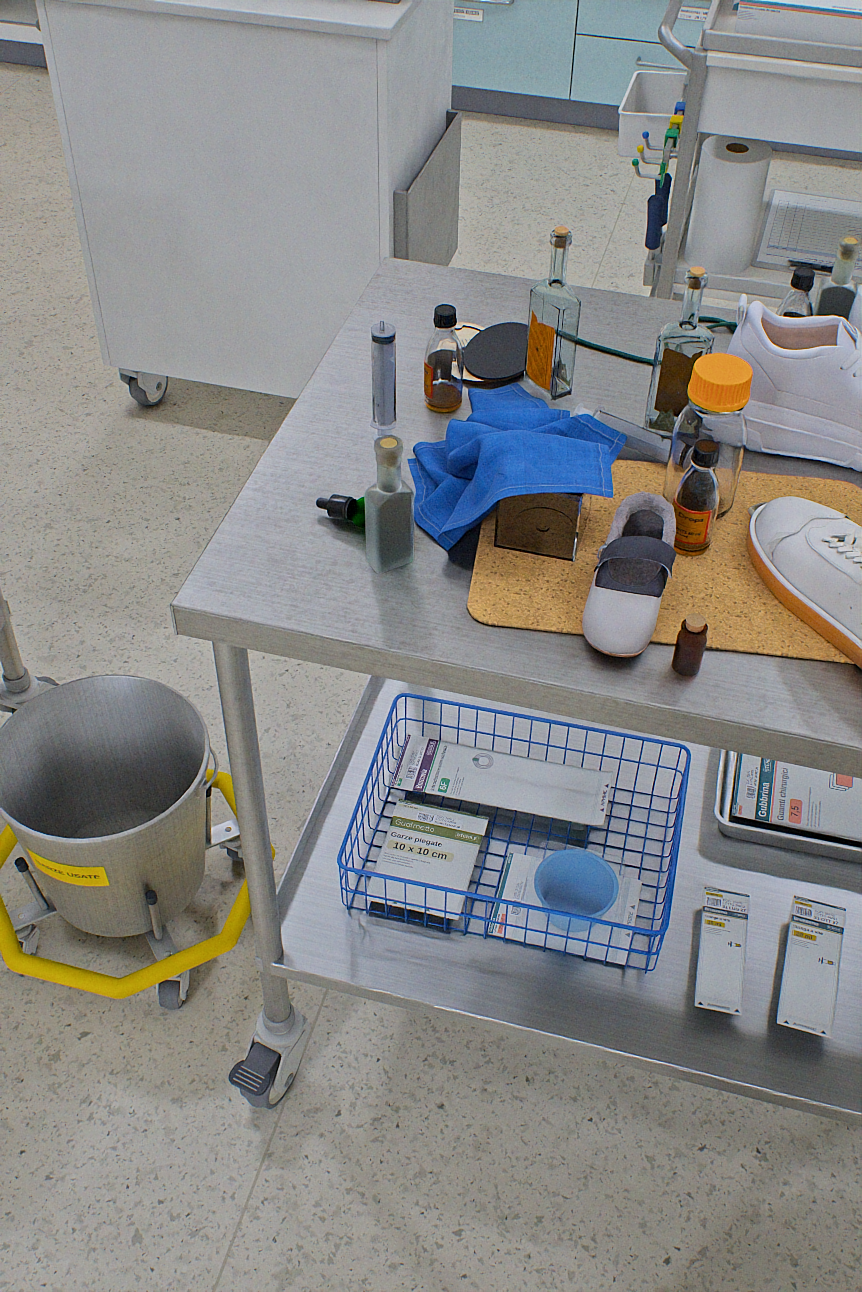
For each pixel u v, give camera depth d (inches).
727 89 83.03
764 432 51.66
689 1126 69.51
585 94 152.51
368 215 94.30
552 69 151.58
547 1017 60.84
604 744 68.91
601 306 60.24
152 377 112.92
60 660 93.29
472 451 47.91
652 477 51.01
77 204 100.31
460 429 50.59
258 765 53.03
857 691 43.21
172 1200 66.40
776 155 152.97
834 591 43.80
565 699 43.68
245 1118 69.50
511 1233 65.46
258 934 61.19
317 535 48.47
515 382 55.76
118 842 65.71
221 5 86.71
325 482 50.72
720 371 45.43
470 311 59.78
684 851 67.64
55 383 117.85
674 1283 63.88
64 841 64.87
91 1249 64.65
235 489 107.37
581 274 132.86
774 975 62.56
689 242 94.05
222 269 100.78
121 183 98.01
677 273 92.41
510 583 46.55
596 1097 70.59
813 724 42.15
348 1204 66.37
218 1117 69.52
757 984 62.20
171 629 95.67
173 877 71.06
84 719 74.24
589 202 144.00
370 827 68.25
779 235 97.85
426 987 61.86
